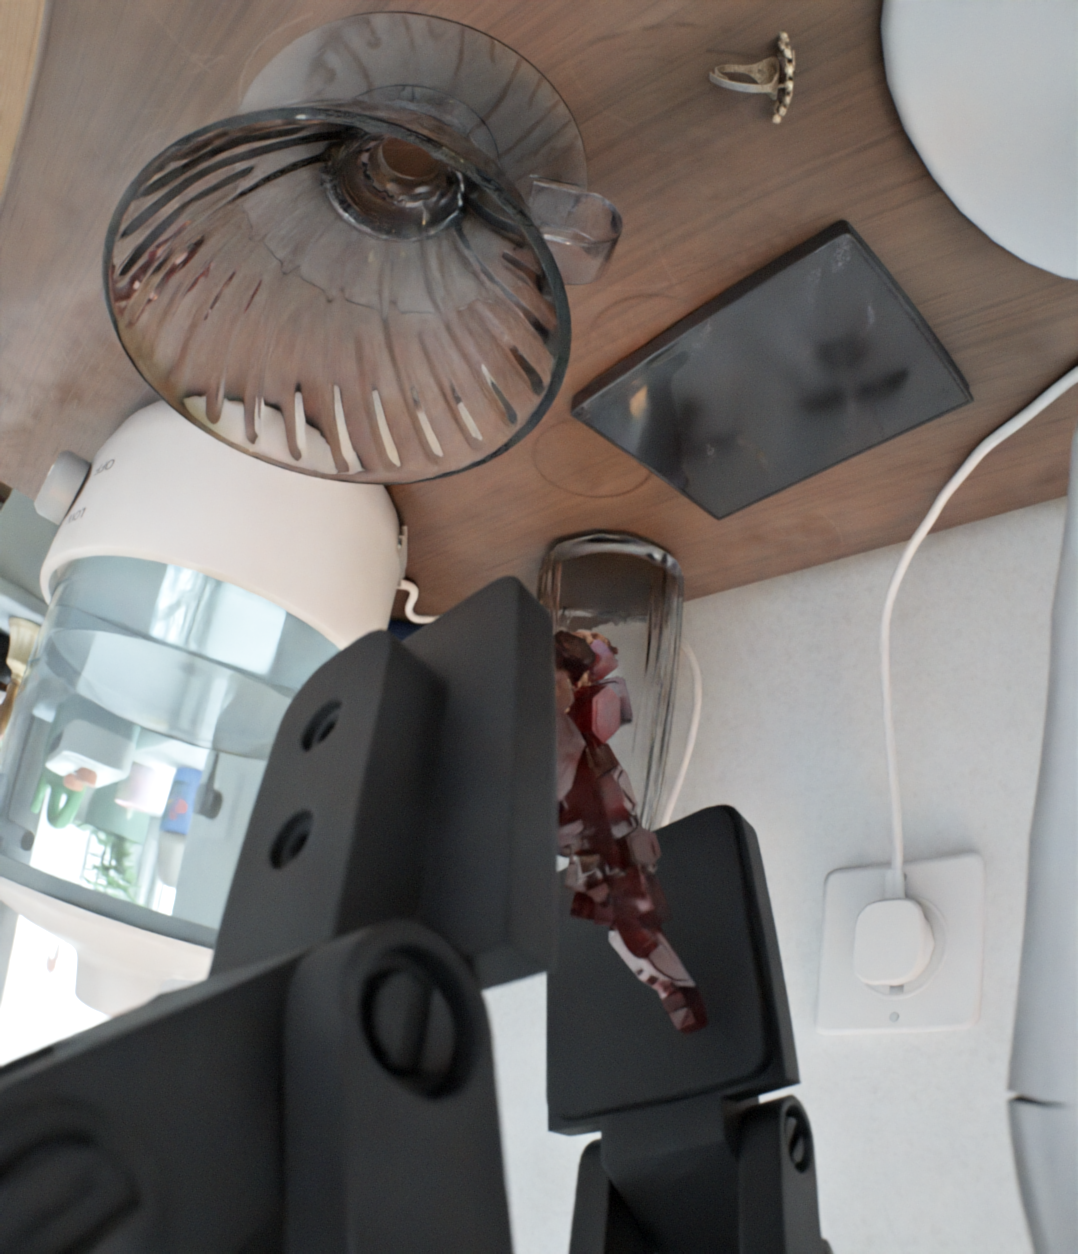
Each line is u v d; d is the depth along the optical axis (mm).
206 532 278
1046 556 314
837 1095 276
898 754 336
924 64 137
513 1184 358
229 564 278
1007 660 312
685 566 406
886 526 345
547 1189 344
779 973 78
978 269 203
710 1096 70
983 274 205
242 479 292
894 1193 234
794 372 258
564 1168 345
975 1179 217
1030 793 279
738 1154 65
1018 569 324
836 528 354
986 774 299
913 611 361
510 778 53
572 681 92
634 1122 73
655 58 165
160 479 282
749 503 333
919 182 181
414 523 403
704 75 167
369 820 50
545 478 354
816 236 210
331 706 65
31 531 787
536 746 58
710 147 190
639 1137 71
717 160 194
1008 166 151
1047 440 265
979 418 267
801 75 160
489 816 52
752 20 148
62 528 291
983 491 306
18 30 770
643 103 180
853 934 304
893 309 221
